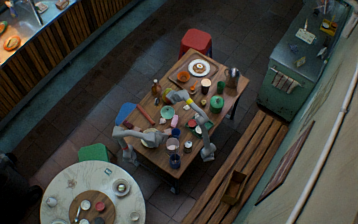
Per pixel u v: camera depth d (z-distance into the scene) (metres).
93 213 2.069
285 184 1.112
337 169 0.570
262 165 2.616
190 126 2.412
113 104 3.458
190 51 2.885
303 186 0.790
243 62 3.769
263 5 4.347
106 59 3.797
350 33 1.743
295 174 1.033
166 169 2.296
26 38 2.819
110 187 2.219
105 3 3.566
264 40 3.969
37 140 3.219
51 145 3.191
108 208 2.091
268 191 1.381
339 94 1.057
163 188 2.966
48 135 3.252
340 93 1.046
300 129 1.784
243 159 2.648
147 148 2.383
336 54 2.071
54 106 3.446
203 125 2.024
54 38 3.168
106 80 3.630
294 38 2.796
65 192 2.189
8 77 2.841
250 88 3.568
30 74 3.114
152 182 2.997
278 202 1.013
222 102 2.459
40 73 3.251
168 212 2.842
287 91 2.802
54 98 3.503
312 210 0.568
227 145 3.200
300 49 2.724
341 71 1.329
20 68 2.932
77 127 3.307
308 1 3.105
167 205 2.878
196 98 2.617
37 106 3.447
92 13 3.469
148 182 2.997
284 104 3.071
